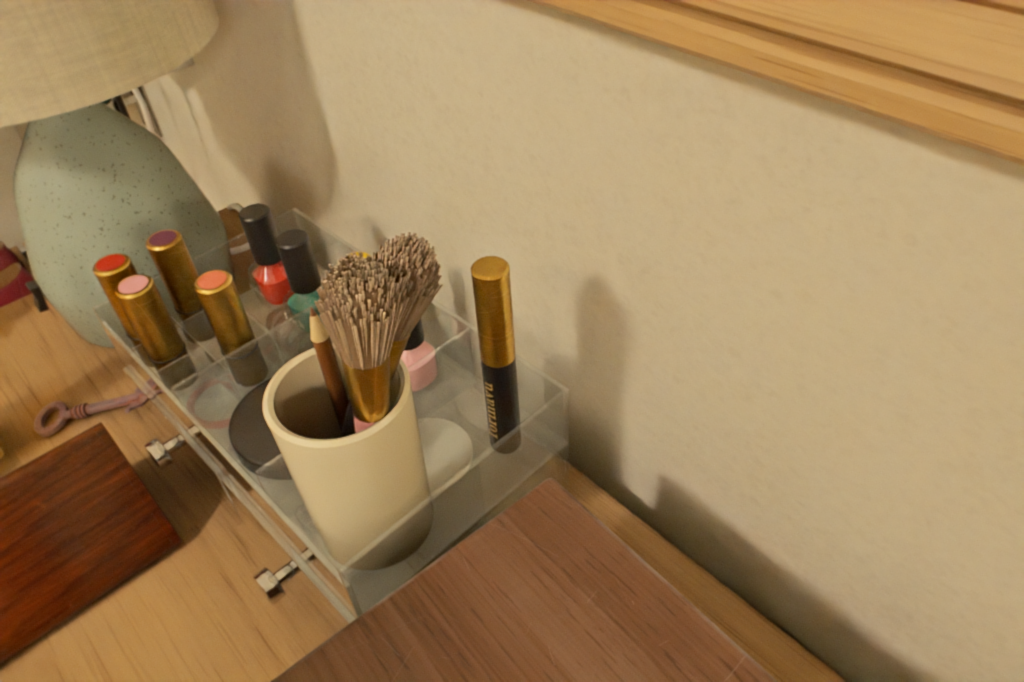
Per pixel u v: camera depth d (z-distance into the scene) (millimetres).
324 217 616
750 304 314
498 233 432
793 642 376
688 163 301
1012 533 275
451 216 462
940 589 316
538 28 325
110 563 406
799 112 254
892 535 321
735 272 311
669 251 334
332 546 346
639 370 397
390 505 326
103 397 521
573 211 370
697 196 306
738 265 308
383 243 556
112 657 386
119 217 492
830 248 271
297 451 294
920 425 281
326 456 293
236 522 442
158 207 508
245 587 411
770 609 419
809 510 352
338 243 622
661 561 411
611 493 489
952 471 281
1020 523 270
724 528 412
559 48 322
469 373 559
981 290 238
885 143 237
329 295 255
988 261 232
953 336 253
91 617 402
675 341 363
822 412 315
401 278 275
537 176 378
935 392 269
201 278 406
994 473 268
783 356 315
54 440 494
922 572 319
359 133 496
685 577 404
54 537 390
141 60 407
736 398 351
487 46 356
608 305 388
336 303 254
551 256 404
